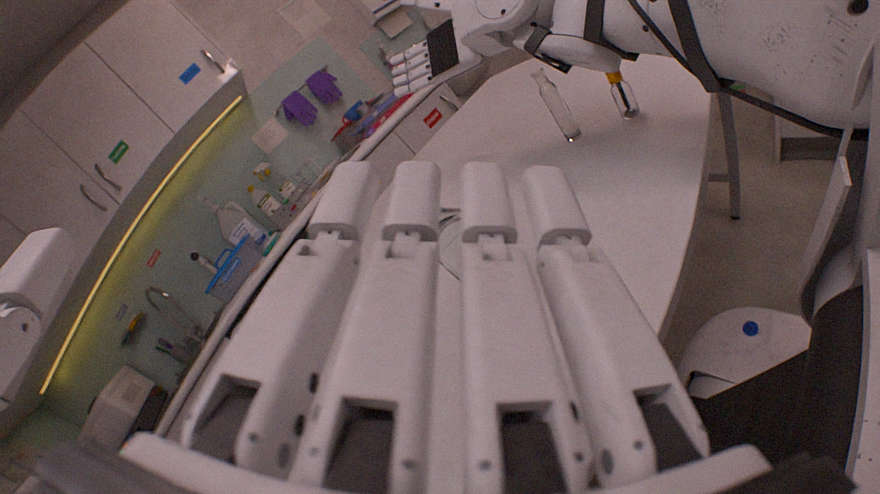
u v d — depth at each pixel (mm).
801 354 116
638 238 224
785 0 63
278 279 52
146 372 1011
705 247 792
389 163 1071
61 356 721
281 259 906
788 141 651
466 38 284
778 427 106
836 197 73
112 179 686
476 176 81
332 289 54
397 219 69
